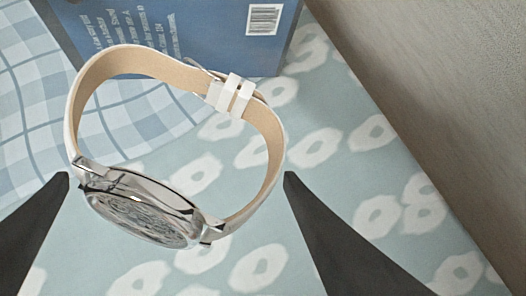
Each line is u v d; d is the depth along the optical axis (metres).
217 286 0.359
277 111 0.410
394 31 0.437
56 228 0.363
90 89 0.168
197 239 0.144
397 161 0.404
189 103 0.404
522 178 0.382
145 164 0.385
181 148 0.392
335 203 0.388
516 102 0.349
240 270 0.364
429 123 0.459
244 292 0.359
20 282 0.111
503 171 0.398
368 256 0.114
